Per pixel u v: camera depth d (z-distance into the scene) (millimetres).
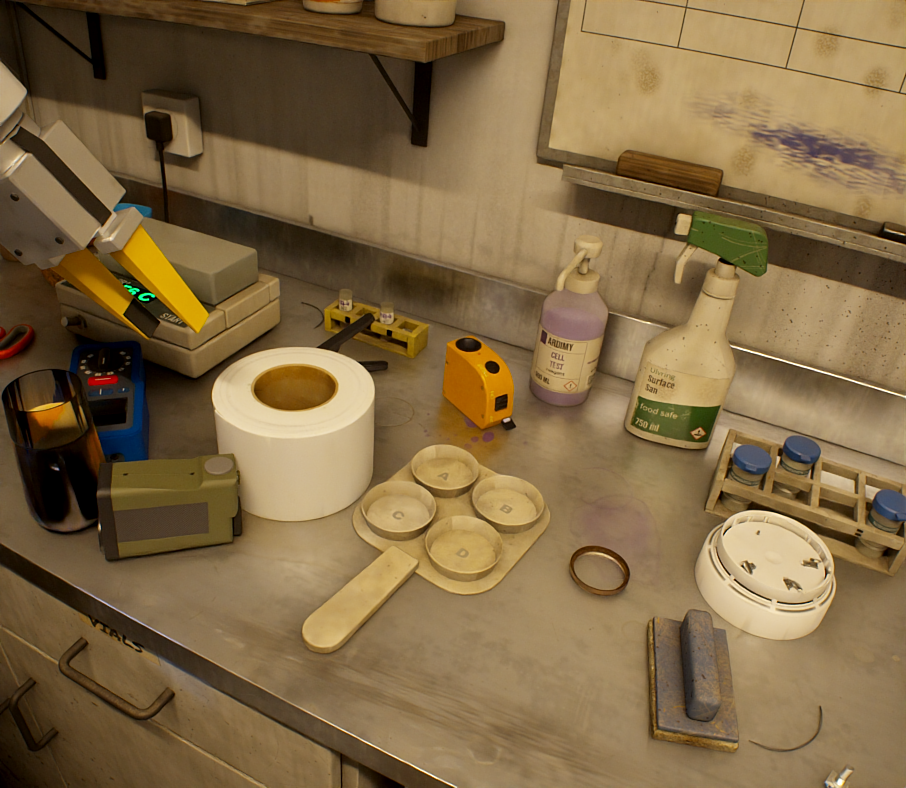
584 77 811
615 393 943
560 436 858
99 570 643
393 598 645
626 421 875
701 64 753
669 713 554
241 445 669
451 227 990
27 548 654
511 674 592
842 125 723
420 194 986
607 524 743
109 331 906
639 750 545
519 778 521
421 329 971
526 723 557
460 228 985
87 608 636
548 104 842
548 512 746
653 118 800
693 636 582
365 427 704
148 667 672
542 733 552
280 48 970
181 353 866
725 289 756
